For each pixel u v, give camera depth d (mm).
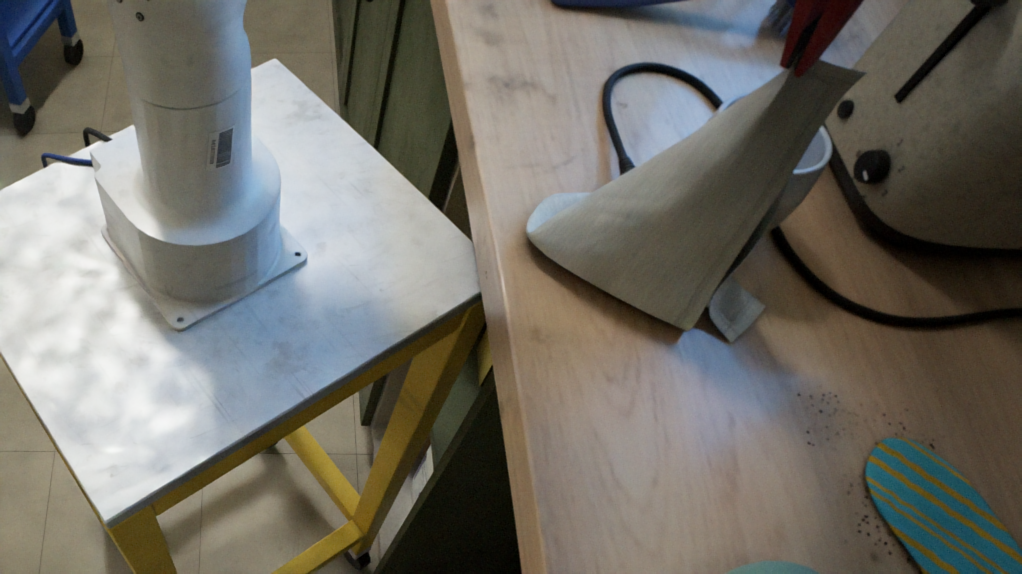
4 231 614
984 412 437
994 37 389
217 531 1378
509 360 472
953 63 415
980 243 467
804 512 415
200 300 564
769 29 594
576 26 599
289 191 620
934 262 487
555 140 543
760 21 599
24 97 1751
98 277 589
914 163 449
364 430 1453
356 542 1160
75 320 573
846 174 504
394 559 1155
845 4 283
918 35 438
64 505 1411
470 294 569
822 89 353
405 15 949
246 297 575
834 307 474
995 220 447
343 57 1600
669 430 440
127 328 568
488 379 654
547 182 526
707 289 445
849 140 500
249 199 517
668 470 430
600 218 450
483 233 526
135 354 558
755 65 575
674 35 592
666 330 470
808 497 419
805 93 357
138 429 531
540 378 458
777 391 449
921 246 480
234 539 1371
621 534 414
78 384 549
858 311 467
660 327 471
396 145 1027
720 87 565
